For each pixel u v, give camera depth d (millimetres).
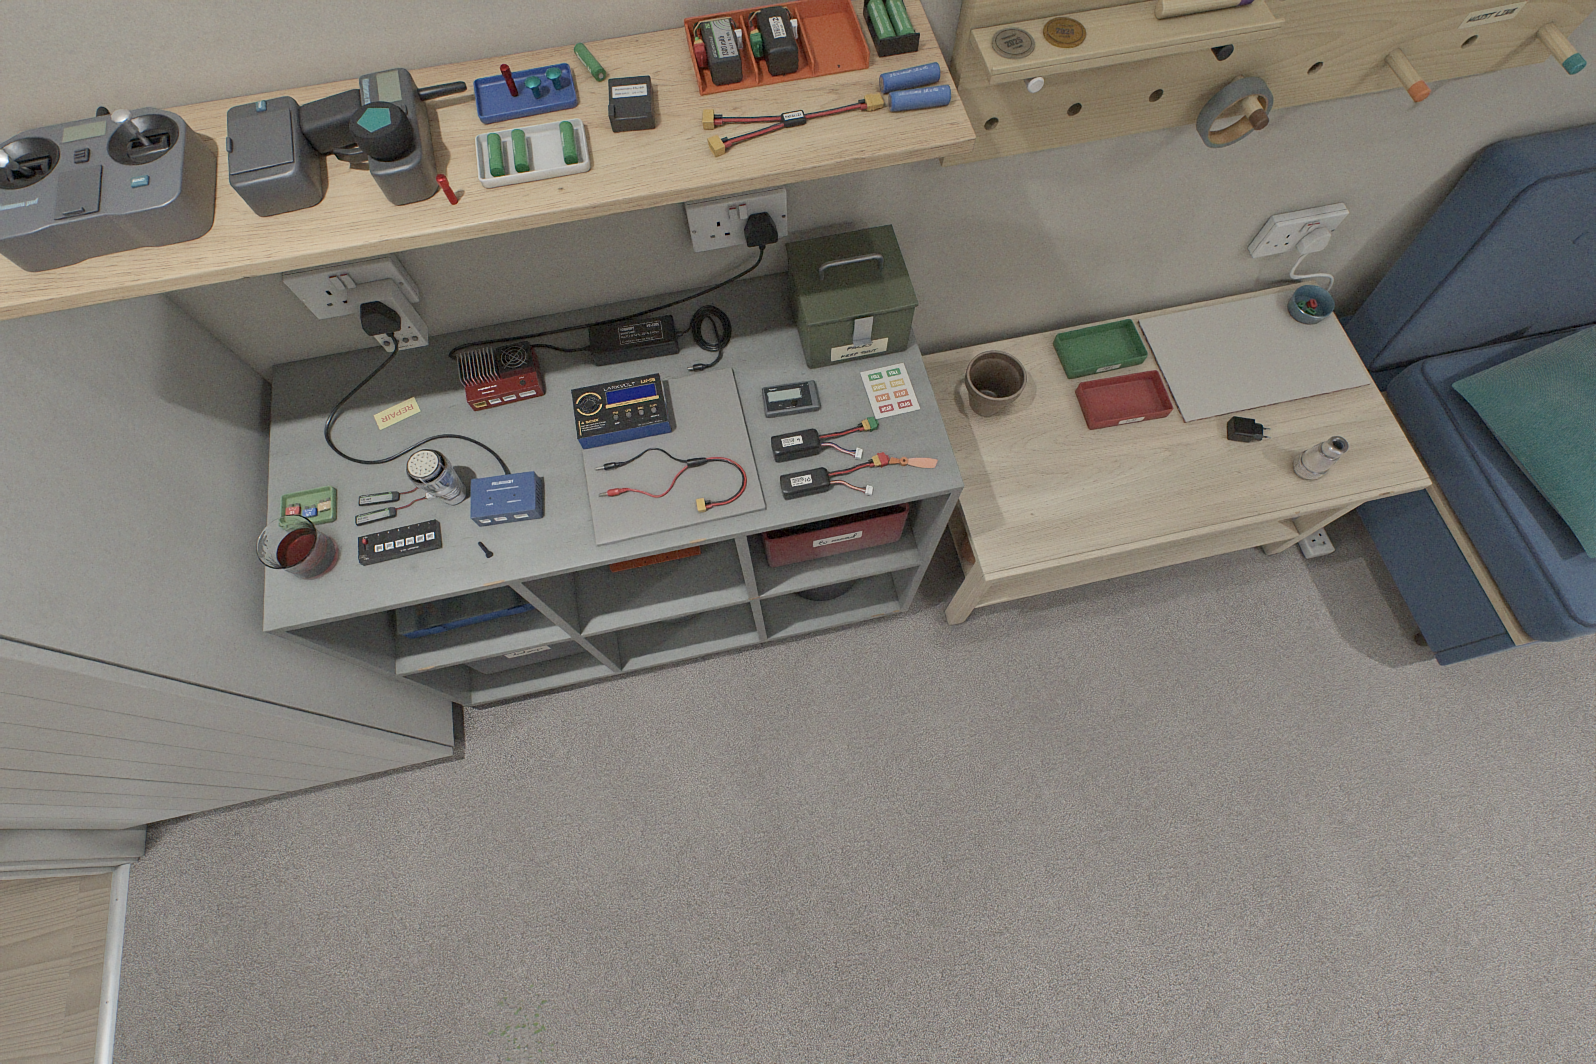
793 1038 1513
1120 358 1553
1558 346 1486
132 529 900
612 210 779
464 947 1575
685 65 836
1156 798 1673
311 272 1032
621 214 1085
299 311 1119
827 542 1360
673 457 1128
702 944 1574
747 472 1123
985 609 1831
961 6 909
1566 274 1547
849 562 1431
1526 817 1654
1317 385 1521
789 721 1737
